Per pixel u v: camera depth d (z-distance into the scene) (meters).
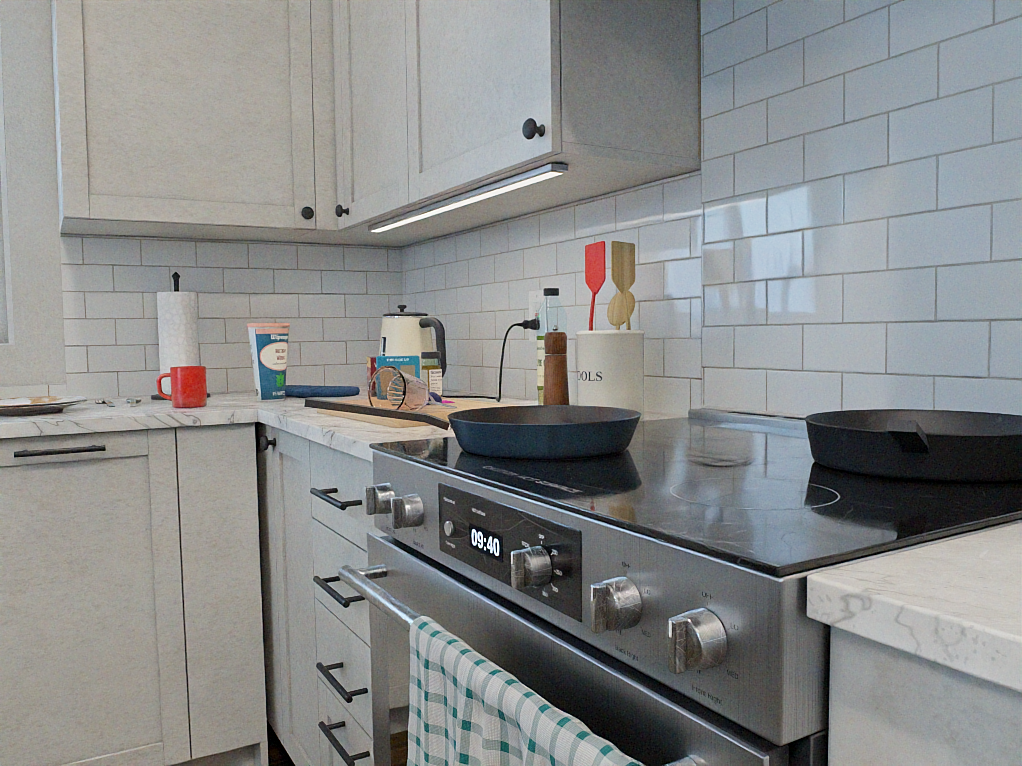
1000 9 1.012
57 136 2.047
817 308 1.277
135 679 1.802
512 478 0.880
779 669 0.540
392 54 1.895
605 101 1.371
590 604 0.726
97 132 1.959
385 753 1.164
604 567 0.705
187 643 1.847
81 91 1.930
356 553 1.398
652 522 0.665
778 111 1.325
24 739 1.696
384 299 2.685
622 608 0.653
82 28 1.924
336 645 1.521
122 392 2.302
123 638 1.786
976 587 0.504
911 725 0.504
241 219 2.132
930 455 0.806
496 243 2.149
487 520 0.885
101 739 1.772
